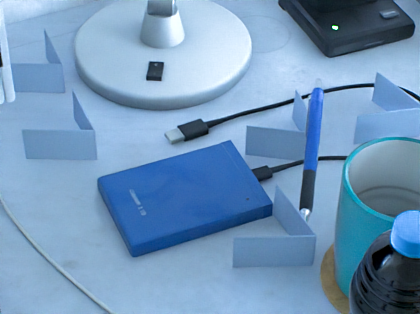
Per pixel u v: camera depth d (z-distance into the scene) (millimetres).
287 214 711
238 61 848
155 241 698
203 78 829
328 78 859
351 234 626
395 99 810
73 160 778
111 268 695
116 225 720
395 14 895
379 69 870
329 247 707
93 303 672
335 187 758
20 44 893
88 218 731
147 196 728
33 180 761
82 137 762
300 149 771
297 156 777
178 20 849
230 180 741
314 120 752
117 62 842
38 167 772
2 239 714
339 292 676
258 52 886
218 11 904
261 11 935
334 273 677
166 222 708
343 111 826
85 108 826
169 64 839
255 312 667
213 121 804
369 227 608
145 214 714
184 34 867
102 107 827
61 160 778
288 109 827
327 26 883
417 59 882
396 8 907
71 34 905
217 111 824
